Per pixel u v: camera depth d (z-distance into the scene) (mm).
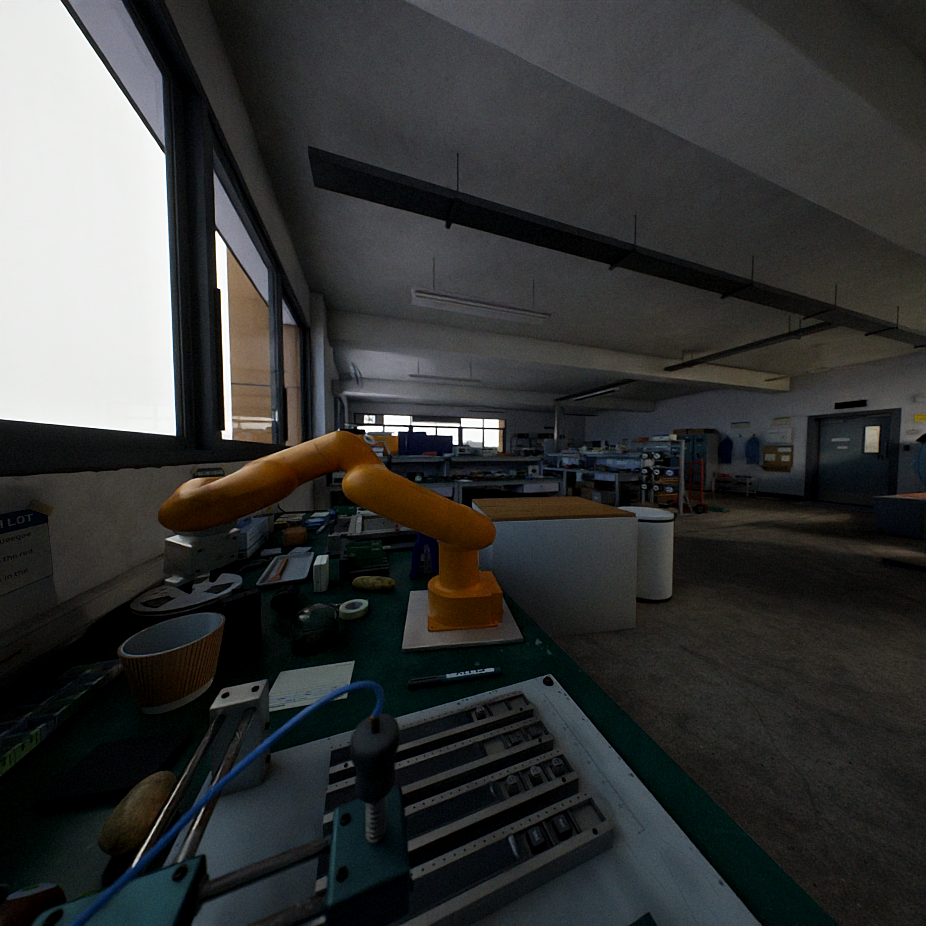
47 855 243
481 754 302
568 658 477
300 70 1200
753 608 1750
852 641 1443
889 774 845
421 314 3310
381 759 154
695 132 1148
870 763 875
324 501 2951
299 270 2397
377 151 1523
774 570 2318
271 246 1683
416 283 2706
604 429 10572
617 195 1782
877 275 2583
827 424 5593
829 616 1664
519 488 3386
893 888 624
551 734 336
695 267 2152
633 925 187
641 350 4467
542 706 374
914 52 1146
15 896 198
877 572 2280
